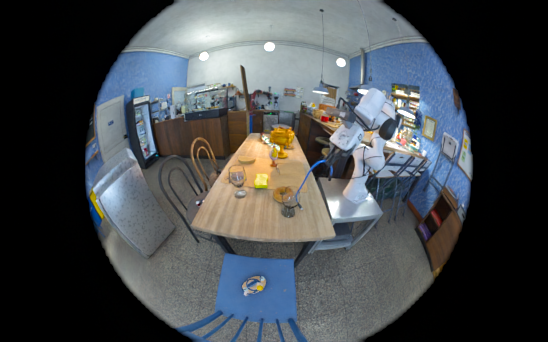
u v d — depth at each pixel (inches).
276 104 142.67
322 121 57.20
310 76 134.05
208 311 11.66
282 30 76.23
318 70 128.48
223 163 91.18
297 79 137.19
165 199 49.48
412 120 47.99
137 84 38.37
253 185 25.83
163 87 82.82
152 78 57.06
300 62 123.73
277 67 128.40
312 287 24.73
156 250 23.13
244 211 19.63
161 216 29.55
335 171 38.86
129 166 16.48
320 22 50.22
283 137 33.74
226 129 93.82
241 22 54.62
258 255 35.75
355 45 72.11
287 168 32.92
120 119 31.80
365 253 32.86
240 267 18.79
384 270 22.21
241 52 113.31
